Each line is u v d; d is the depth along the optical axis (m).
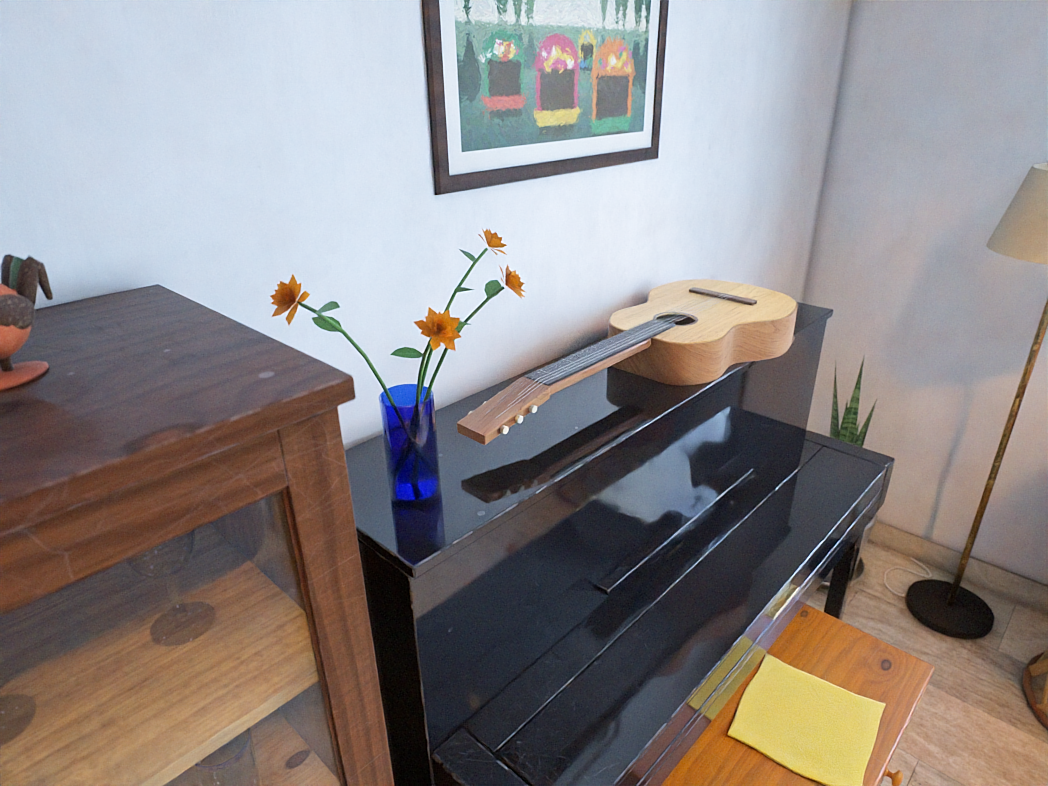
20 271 0.599
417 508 1.023
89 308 0.792
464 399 1.364
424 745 1.070
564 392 1.387
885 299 2.431
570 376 1.231
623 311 1.554
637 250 1.707
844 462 1.840
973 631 2.272
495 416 1.130
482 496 1.050
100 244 0.840
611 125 1.489
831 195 2.442
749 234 2.139
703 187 1.852
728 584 1.410
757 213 2.138
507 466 1.129
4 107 0.736
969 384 2.333
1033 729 1.968
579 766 1.044
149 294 0.840
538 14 1.245
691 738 1.226
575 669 1.214
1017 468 2.316
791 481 1.759
